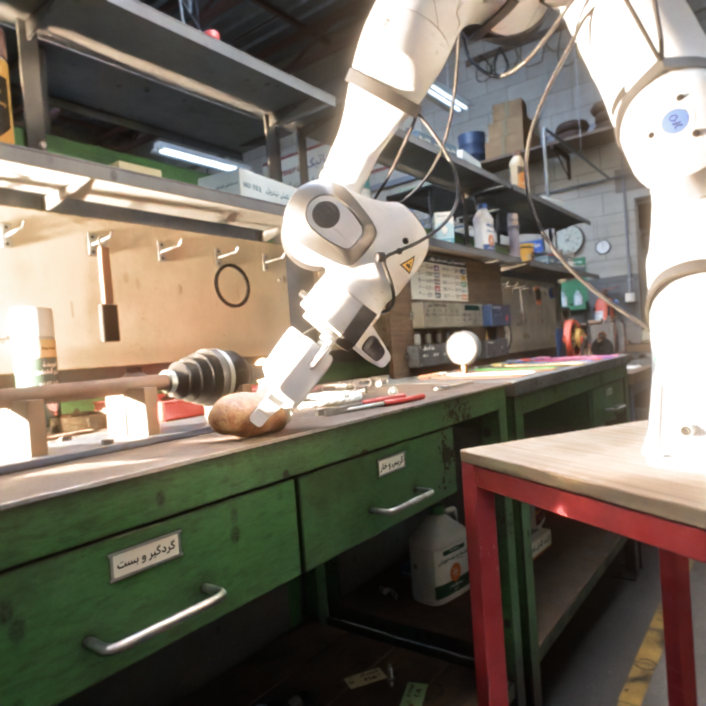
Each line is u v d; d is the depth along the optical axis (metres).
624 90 0.606
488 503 0.743
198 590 0.613
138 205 1.203
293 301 1.669
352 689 1.276
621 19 0.613
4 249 1.023
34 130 1.097
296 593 1.620
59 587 0.499
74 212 1.164
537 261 2.612
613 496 0.526
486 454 0.716
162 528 0.582
